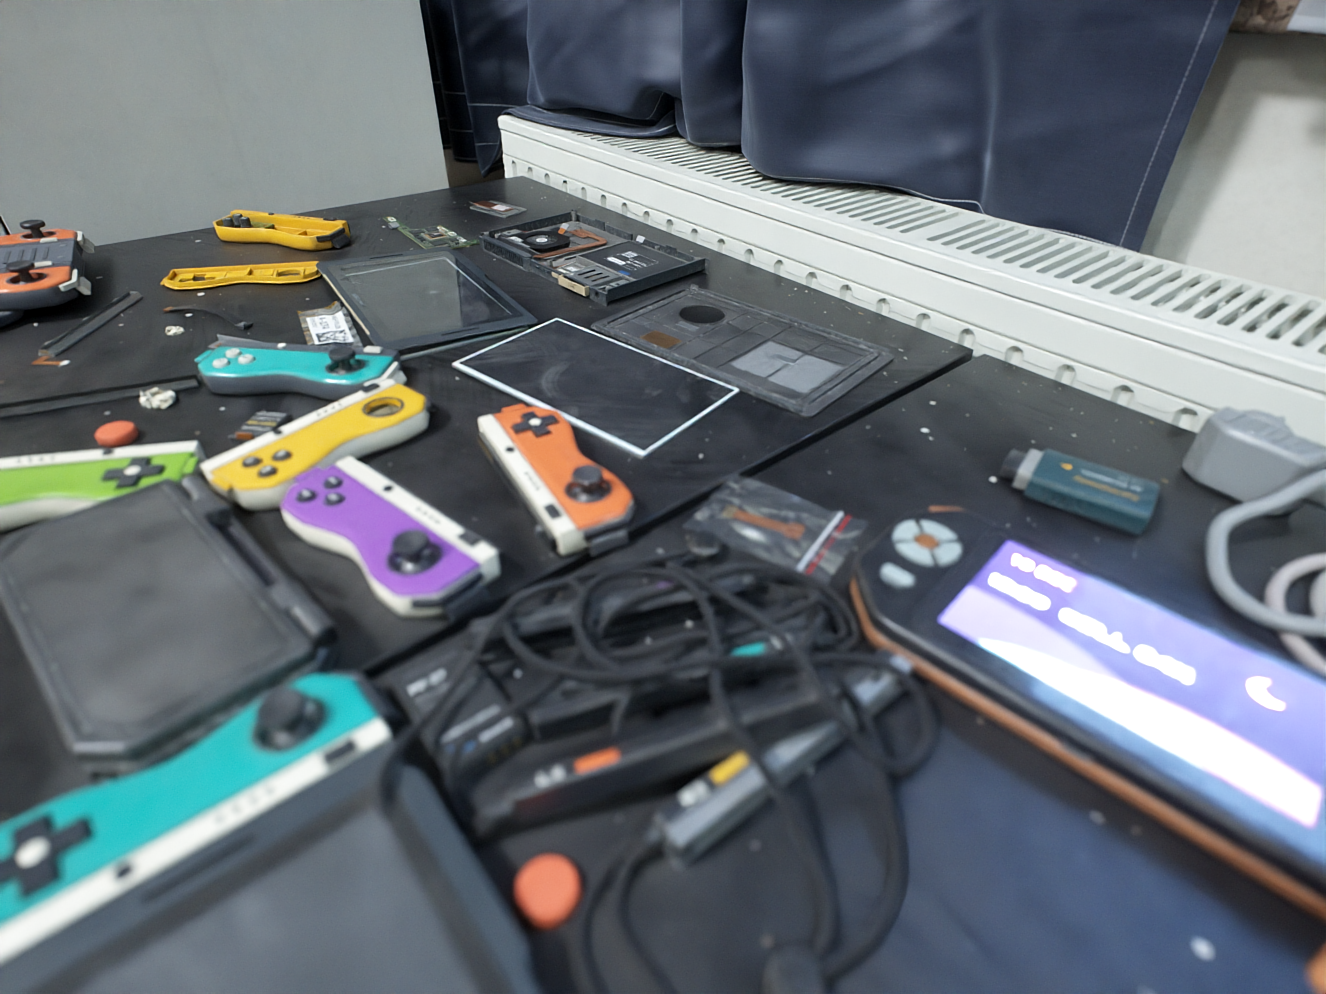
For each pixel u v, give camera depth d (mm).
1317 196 445
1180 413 410
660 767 215
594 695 238
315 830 199
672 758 215
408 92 766
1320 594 293
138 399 405
